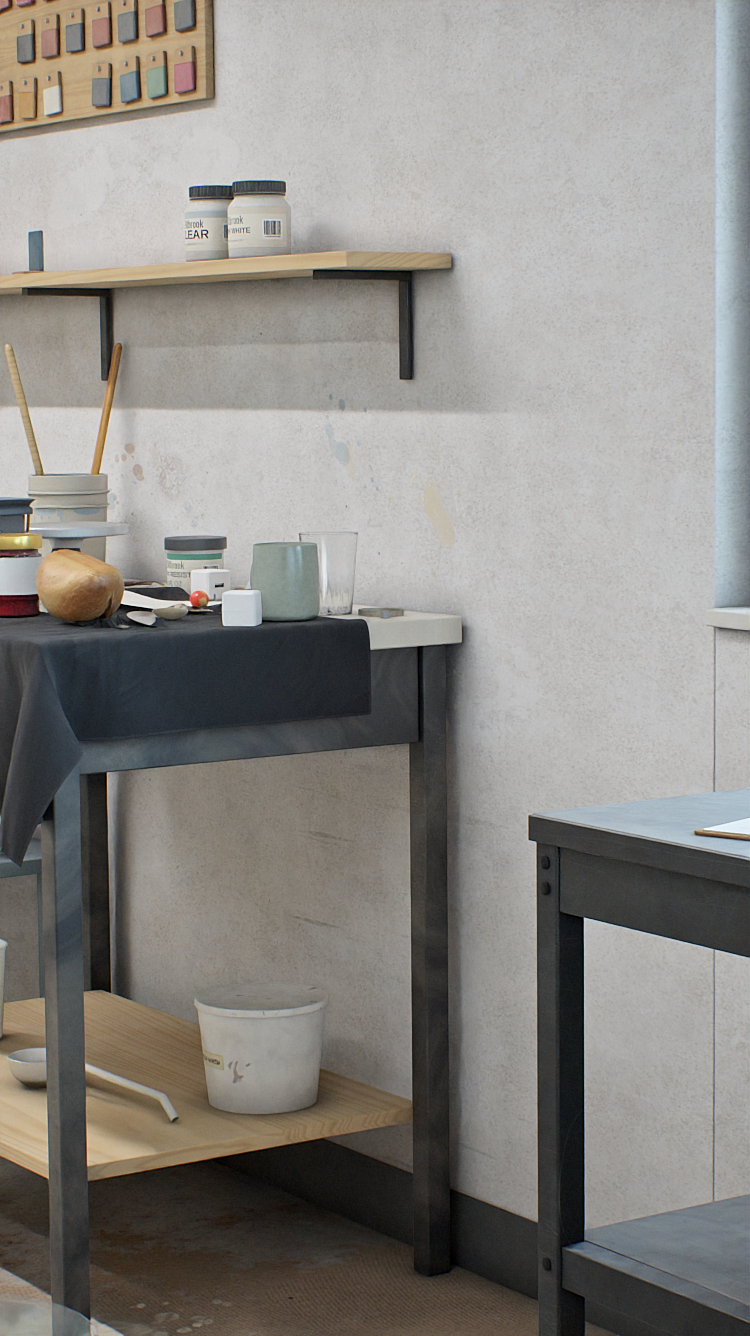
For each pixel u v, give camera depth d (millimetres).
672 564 3360
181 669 3468
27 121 4583
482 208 3622
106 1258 3863
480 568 3675
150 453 4358
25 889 4801
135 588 3986
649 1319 2343
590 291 3453
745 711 3270
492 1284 3737
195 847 4323
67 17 4437
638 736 3433
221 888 4268
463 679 3722
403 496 3808
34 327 4644
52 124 4549
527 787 3623
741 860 2197
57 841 3413
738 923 2218
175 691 3466
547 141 3503
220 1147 3612
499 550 3639
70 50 4434
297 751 3599
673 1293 2315
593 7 3413
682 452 3332
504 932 3684
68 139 4508
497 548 3642
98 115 4394
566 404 3506
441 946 3737
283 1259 3851
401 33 3743
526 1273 3686
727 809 2429
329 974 4036
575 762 3538
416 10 3712
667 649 3378
